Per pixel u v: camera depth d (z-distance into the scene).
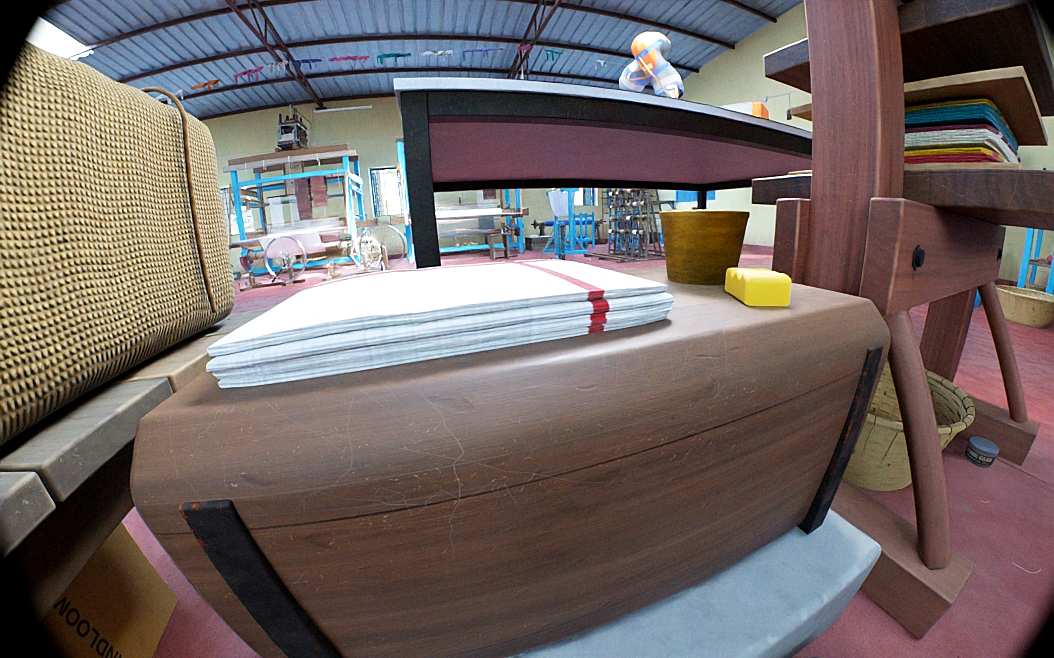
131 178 0.207
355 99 6.136
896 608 0.297
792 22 3.943
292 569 0.144
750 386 0.208
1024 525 0.323
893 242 0.304
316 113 5.968
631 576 0.234
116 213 0.194
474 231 6.746
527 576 0.196
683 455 0.203
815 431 0.259
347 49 4.531
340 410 0.154
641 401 0.186
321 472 0.139
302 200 5.099
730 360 0.211
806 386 0.230
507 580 0.192
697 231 0.359
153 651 0.259
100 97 0.159
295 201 5.339
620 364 0.195
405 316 0.185
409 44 4.755
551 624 0.226
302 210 5.157
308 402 0.152
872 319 0.270
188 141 0.276
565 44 5.238
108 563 0.253
